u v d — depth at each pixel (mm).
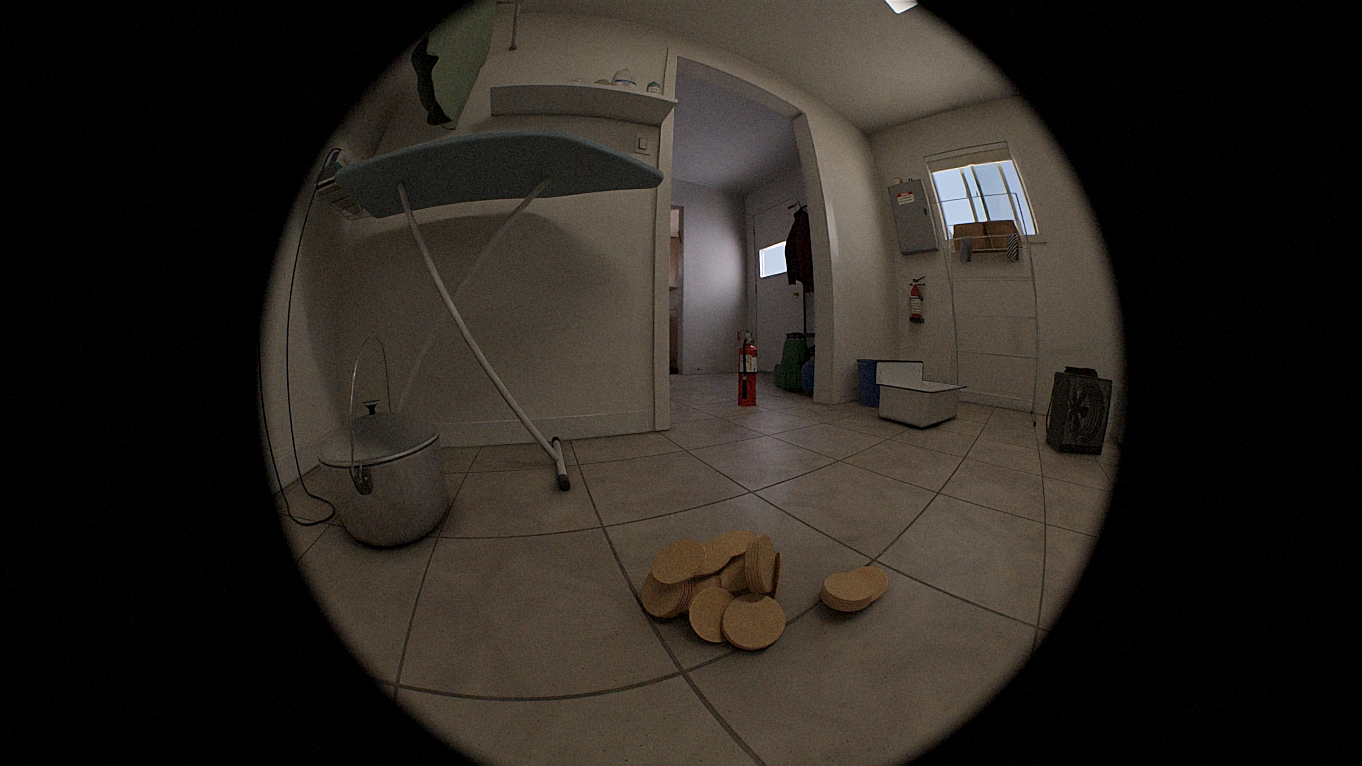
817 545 432
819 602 299
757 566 281
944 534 361
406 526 286
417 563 262
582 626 262
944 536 355
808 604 299
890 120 1484
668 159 1067
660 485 696
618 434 1104
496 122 703
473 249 793
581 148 595
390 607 148
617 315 1074
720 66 1104
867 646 199
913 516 452
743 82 1212
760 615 263
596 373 1060
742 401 1677
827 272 1602
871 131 1753
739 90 1301
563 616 272
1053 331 797
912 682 119
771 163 2762
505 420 910
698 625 257
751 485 691
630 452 924
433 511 359
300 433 272
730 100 1742
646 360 1142
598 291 1032
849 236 1678
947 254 1544
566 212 935
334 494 185
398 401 700
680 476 751
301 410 289
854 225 1707
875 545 397
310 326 331
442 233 717
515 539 418
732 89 1297
